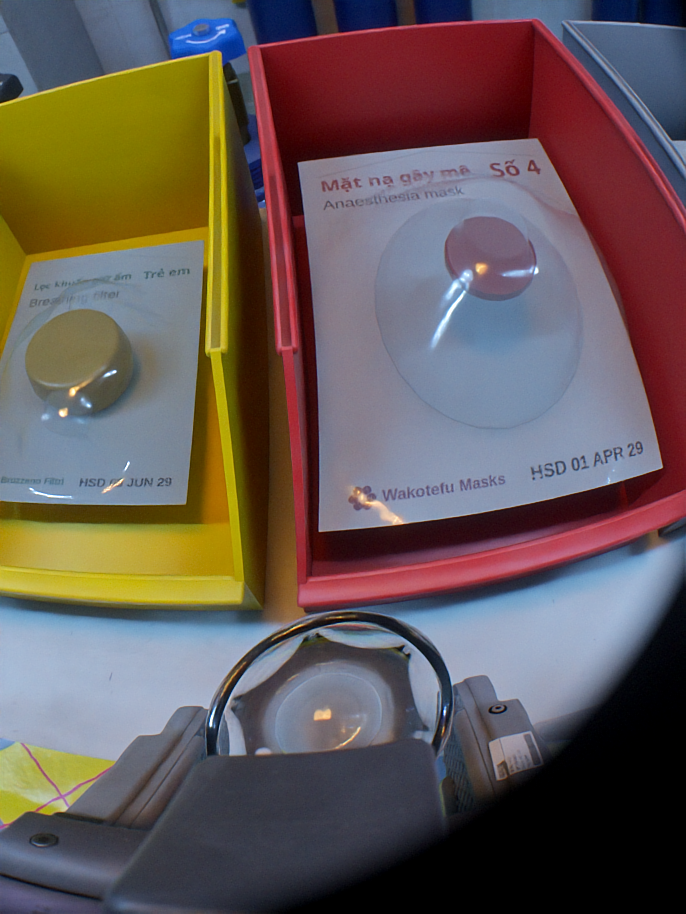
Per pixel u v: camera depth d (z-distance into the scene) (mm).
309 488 216
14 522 291
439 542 208
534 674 149
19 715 221
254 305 272
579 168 217
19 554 277
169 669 219
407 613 197
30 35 1661
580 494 187
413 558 209
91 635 241
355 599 160
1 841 56
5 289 393
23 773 197
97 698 218
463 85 267
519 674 153
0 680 236
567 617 158
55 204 386
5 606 263
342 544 227
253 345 251
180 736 112
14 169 367
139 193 369
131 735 201
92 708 215
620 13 1280
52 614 254
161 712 205
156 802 81
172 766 96
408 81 275
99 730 207
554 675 143
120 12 2070
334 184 290
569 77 203
